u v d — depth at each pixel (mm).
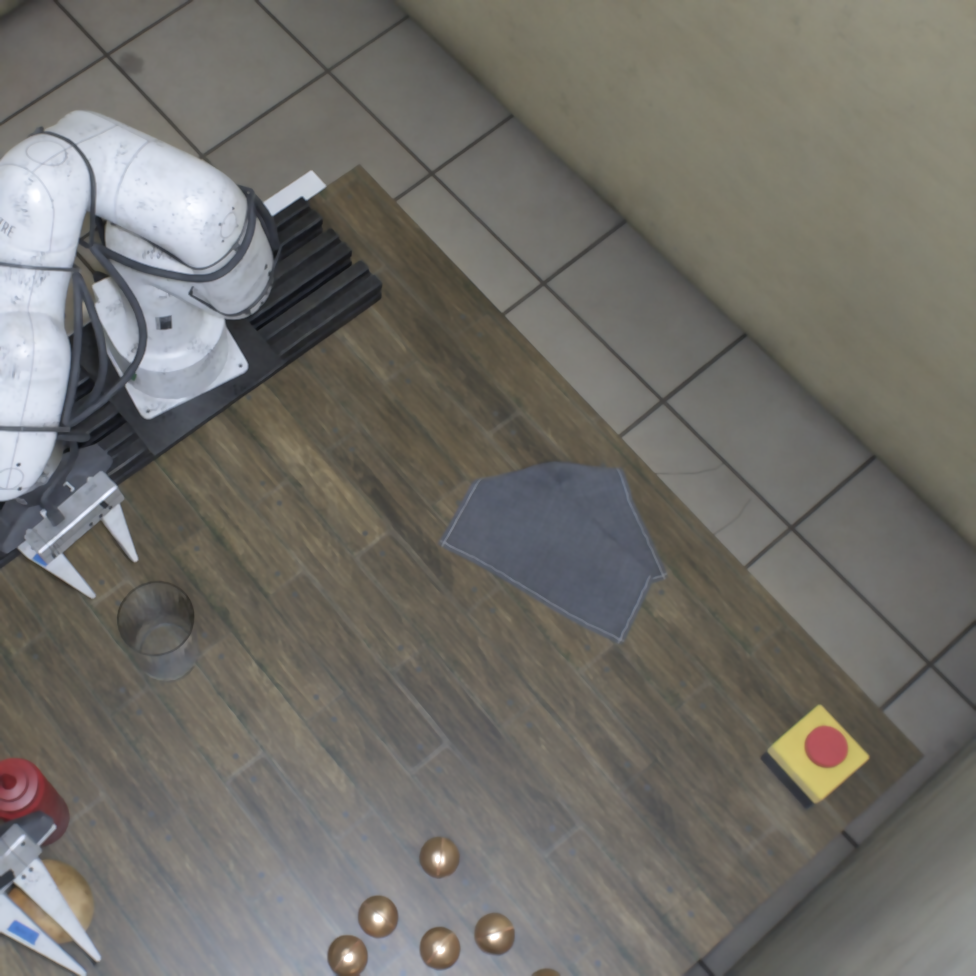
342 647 1667
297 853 1580
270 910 1557
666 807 1595
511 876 1568
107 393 1334
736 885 1562
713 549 1708
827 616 2547
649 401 2709
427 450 1760
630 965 1532
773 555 2591
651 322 2772
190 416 1730
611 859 1574
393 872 1571
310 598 1690
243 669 1659
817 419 2691
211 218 1298
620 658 1659
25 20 3061
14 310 1287
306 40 3034
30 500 1431
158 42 3036
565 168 2907
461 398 1786
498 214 2868
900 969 1237
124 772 1615
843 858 2389
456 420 1775
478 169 2908
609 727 1629
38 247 1261
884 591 2563
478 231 2853
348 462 1755
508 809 1596
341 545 1715
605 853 1576
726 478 2648
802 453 2666
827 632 2536
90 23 3057
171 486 1746
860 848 2340
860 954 1462
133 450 1720
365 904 1543
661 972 1529
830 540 2601
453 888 1564
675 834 1583
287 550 1713
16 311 1287
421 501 1735
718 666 1654
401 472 1750
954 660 2515
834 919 1845
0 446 1307
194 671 1658
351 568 1704
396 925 1539
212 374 1724
